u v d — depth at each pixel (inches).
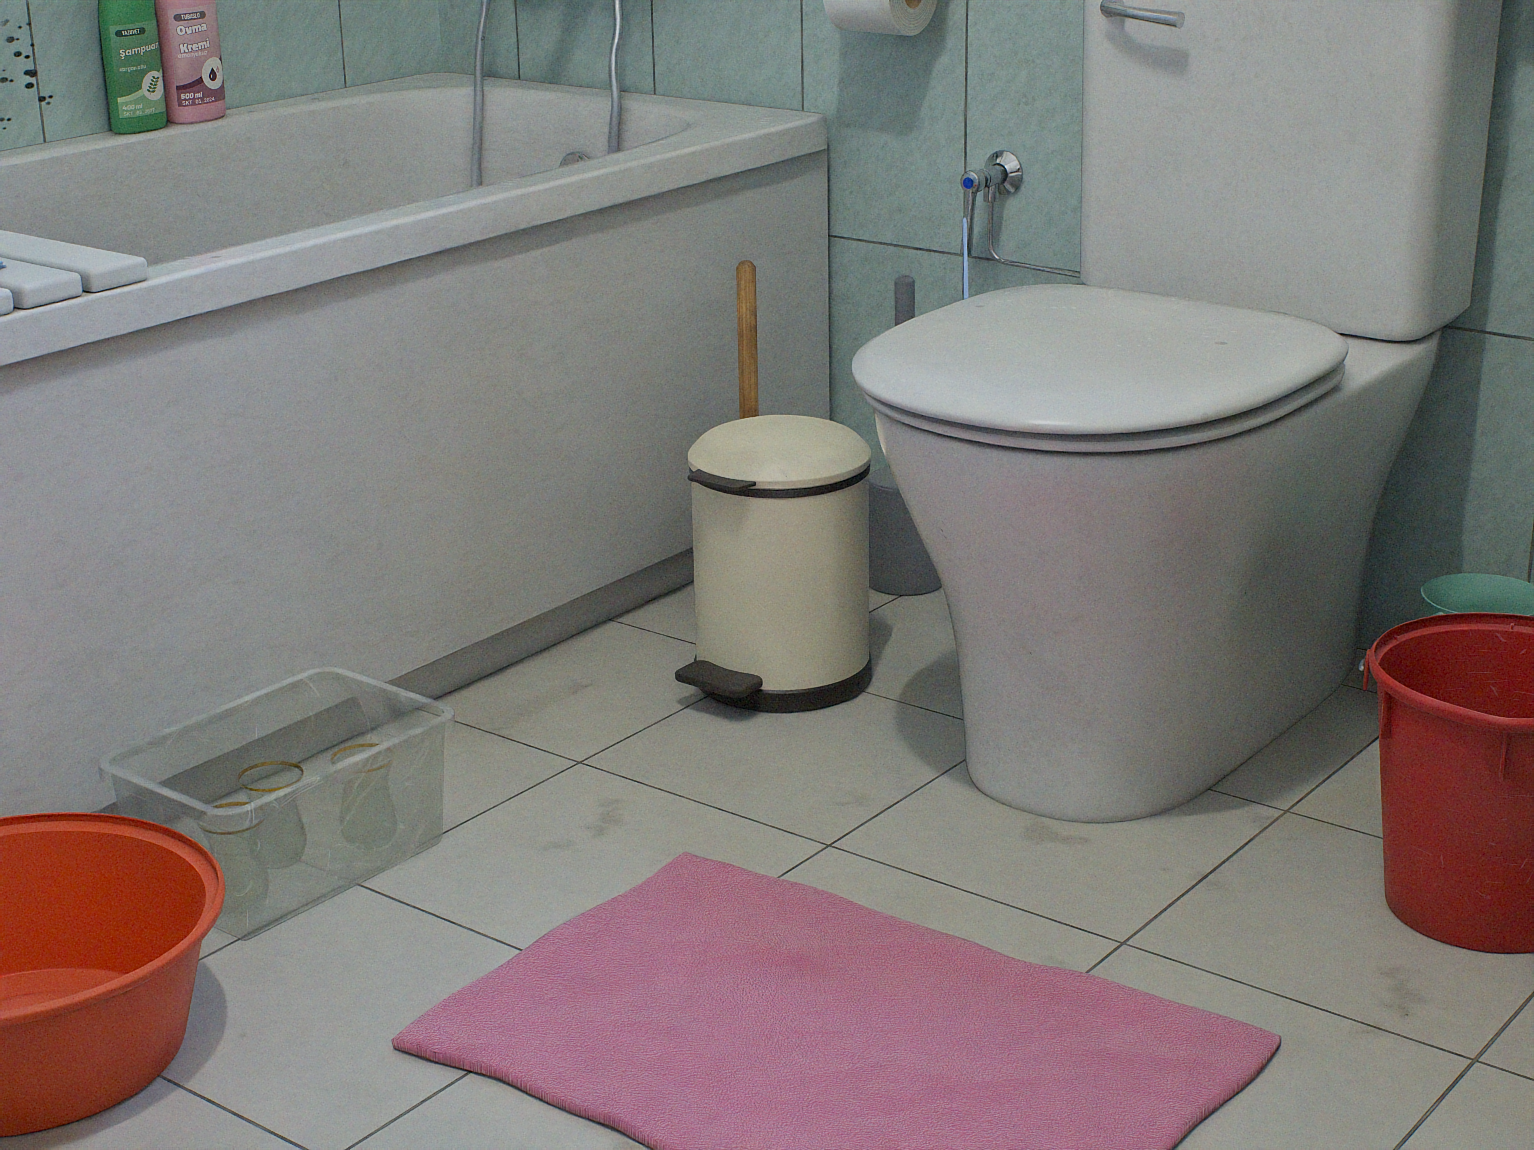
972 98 113.12
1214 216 98.95
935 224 116.57
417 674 104.10
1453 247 95.94
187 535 90.65
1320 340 89.94
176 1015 76.48
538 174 104.24
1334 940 83.82
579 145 124.10
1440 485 104.05
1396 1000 79.94
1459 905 82.38
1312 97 94.65
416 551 100.84
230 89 122.68
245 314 90.70
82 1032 72.56
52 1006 70.83
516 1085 75.70
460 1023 78.85
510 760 99.23
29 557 85.04
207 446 90.54
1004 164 112.47
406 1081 76.37
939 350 89.10
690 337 112.75
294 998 81.38
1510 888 81.42
